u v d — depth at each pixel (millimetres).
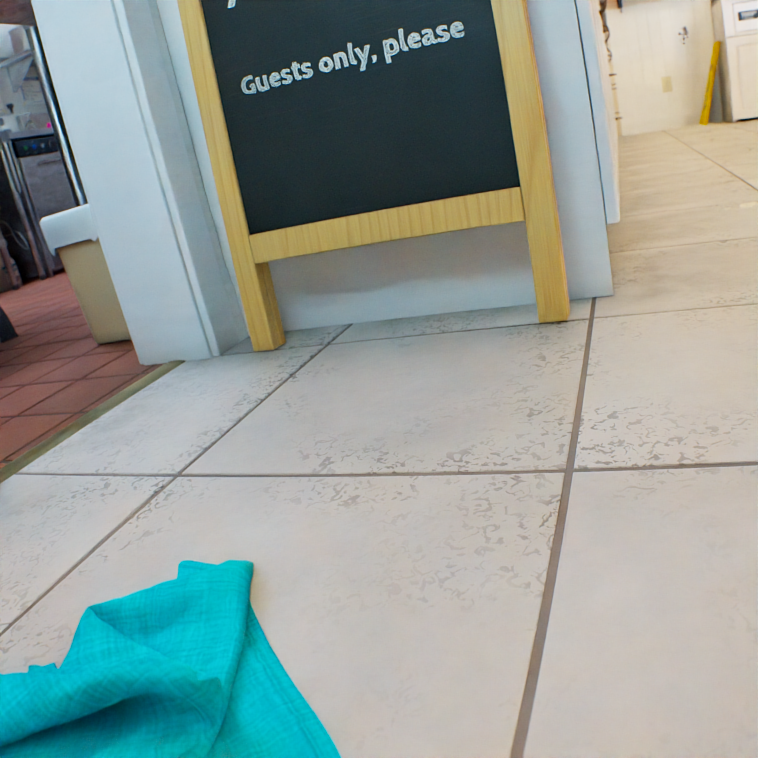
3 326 1800
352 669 362
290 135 912
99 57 926
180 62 1007
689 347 696
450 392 723
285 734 321
